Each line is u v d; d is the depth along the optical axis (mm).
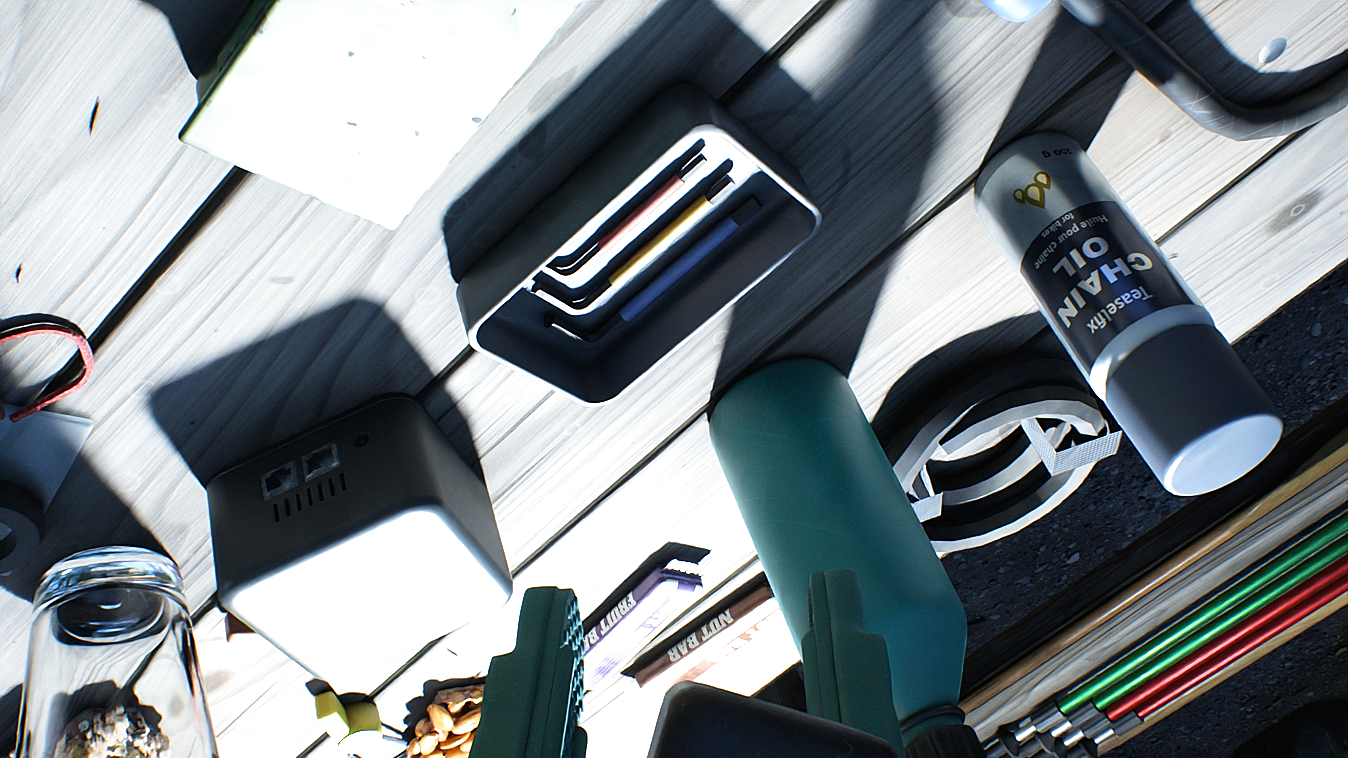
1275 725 4038
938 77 524
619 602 734
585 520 674
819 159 537
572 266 530
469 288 509
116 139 429
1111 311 505
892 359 654
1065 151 555
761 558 595
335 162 427
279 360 525
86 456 530
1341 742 3943
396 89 414
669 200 522
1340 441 1895
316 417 555
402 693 742
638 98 484
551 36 418
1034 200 544
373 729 726
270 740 735
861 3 484
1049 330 681
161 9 402
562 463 632
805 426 595
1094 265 517
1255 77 583
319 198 436
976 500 750
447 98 422
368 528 523
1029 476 753
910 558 554
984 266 622
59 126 420
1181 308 498
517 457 618
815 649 265
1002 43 521
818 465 582
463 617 591
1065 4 488
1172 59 531
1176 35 548
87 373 493
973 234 602
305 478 544
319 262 494
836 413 603
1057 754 1750
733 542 734
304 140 417
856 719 246
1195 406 474
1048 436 723
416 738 771
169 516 572
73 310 475
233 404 535
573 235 483
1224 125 573
